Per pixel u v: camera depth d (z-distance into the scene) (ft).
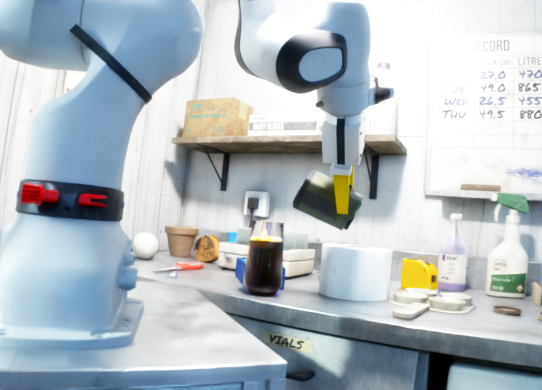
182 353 1.128
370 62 4.365
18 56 1.448
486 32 3.855
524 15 3.705
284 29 1.834
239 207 4.894
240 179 4.928
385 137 3.549
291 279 3.483
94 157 1.378
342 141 2.225
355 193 2.571
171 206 5.077
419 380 2.094
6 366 0.858
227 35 5.255
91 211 1.329
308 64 1.806
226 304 2.538
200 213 5.136
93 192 1.359
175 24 1.426
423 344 2.009
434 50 4.025
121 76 1.392
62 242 1.193
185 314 1.584
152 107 4.688
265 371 1.120
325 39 1.801
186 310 1.652
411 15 4.211
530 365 1.778
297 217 4.554
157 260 3.884
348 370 2.204
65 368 0.905
